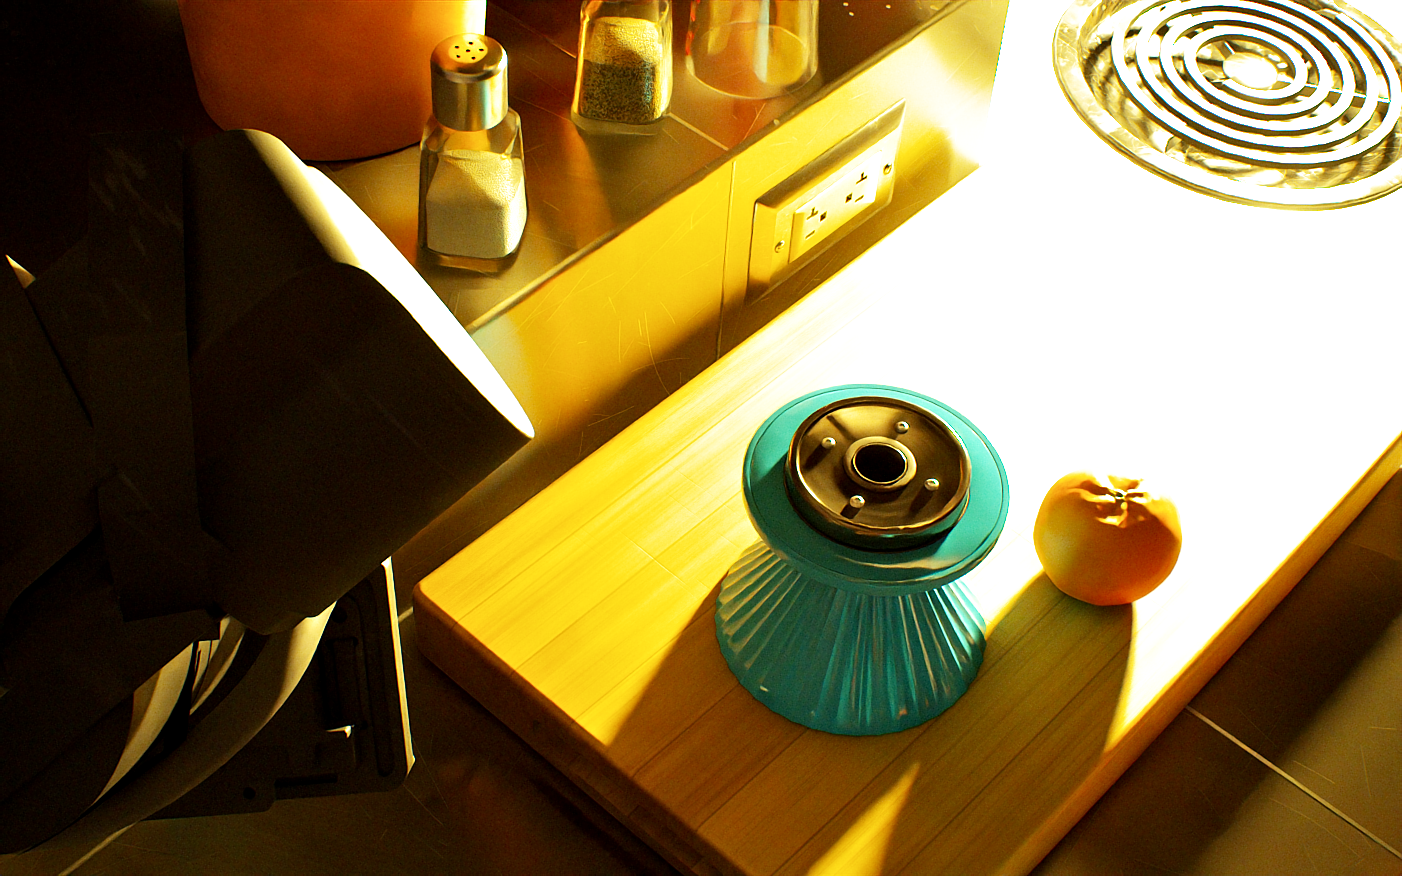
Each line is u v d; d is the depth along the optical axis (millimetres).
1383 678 909
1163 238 1109
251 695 361
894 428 802
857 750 820
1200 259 1099
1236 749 879
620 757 813
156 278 284
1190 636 868
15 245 848
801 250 998
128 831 823
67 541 281
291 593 311
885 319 992
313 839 827
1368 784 869
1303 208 1128
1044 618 871
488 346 842
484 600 863
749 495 787
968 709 837
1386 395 974
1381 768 875
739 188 931
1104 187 1136
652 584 874
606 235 870
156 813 416
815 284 1047
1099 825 850
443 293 840
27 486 282
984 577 885
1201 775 869
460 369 302
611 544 887
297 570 308
